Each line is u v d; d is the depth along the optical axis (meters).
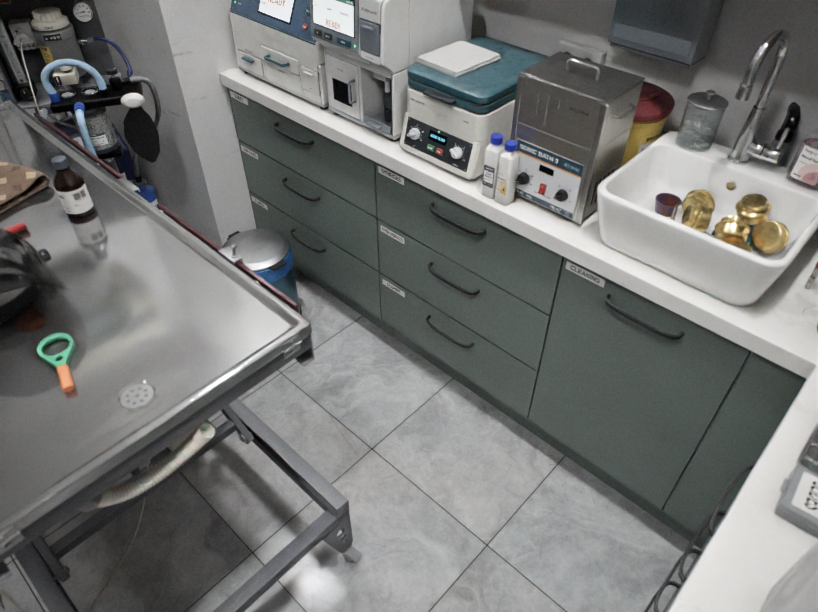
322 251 2.385
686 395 1.514
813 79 1.504
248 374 1.106
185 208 2.719
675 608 0.879
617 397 1.686
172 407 1.035
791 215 1.427
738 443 1.478
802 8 1.447
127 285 1.264
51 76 2.060
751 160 1.502
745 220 1.400
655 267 1.427
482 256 1.778
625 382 1.636
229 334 1.163
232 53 2.245
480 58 1.671
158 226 1.413
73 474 0.932
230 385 1.084
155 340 1.152
